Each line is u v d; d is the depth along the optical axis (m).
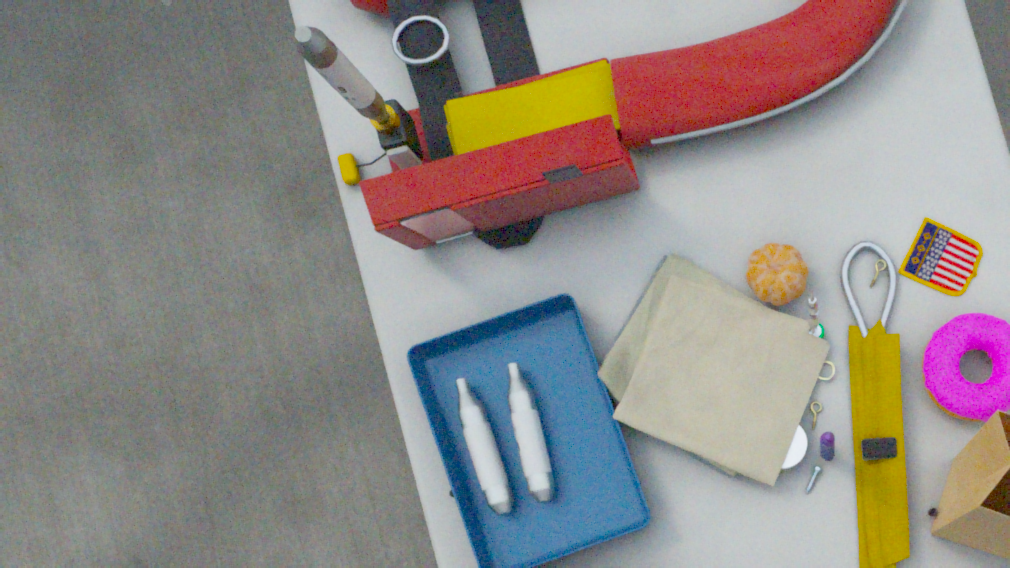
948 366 0.887
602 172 0.837
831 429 0.920
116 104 1.688
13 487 1.658
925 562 0.914
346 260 1.676
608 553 0.914
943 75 0.936
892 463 0.902
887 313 0.917
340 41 0.935
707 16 0.937
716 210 0.929
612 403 0.920
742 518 0.916
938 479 0.918
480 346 0.920
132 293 1.673
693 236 0.928
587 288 0.925
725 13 0.938
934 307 0.925
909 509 0.917
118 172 1.682
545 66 0.935
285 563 1.653
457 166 0.824
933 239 0.926
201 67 1.691
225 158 1.684
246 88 1.689
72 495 1.657
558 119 0.908
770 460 0.895
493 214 0.871
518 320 0.912
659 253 0.927
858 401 0.914
